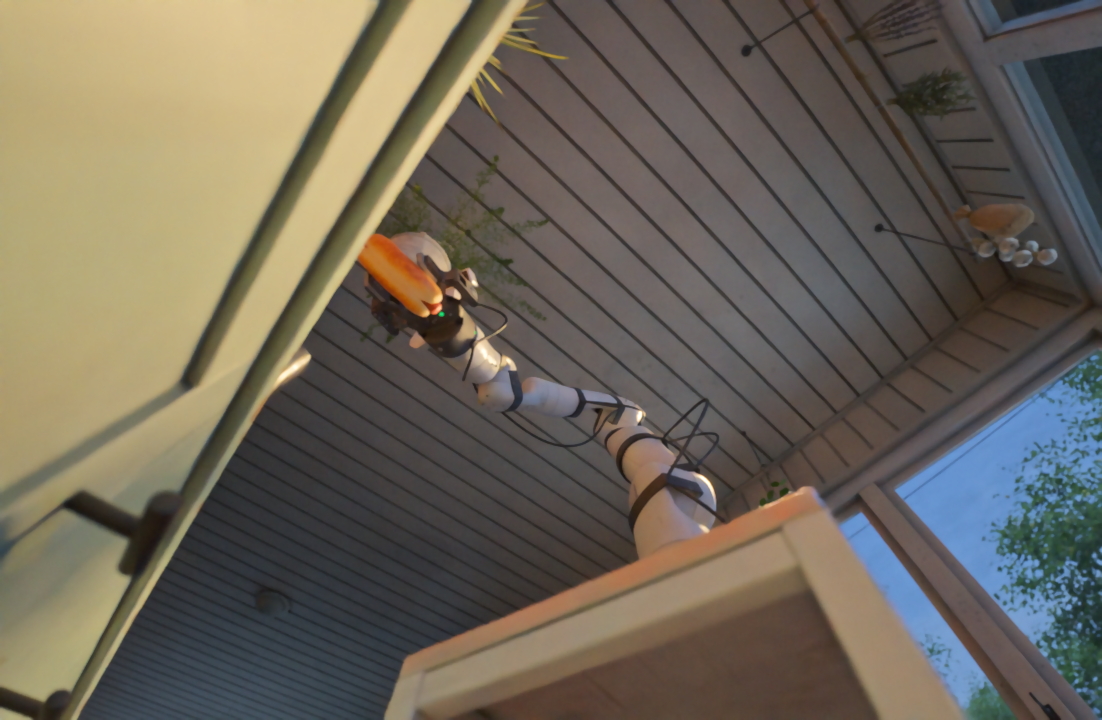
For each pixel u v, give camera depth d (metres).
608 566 3.064
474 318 2.203
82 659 0.409
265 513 2.814
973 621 1.512
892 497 2.067
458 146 1.840
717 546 0.229
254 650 3.536
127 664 3.658
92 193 0.105
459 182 1.915
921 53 1.498
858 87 1.739
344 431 2.519
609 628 0.228
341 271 0.265
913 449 2.074
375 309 0.584
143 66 0.094
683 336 2.254
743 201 1.949
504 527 2.892
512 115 1.787
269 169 0.165
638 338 2.258
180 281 0.164
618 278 2.111
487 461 2.623
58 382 0.139
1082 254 1.636
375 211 0.243
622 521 2.861
